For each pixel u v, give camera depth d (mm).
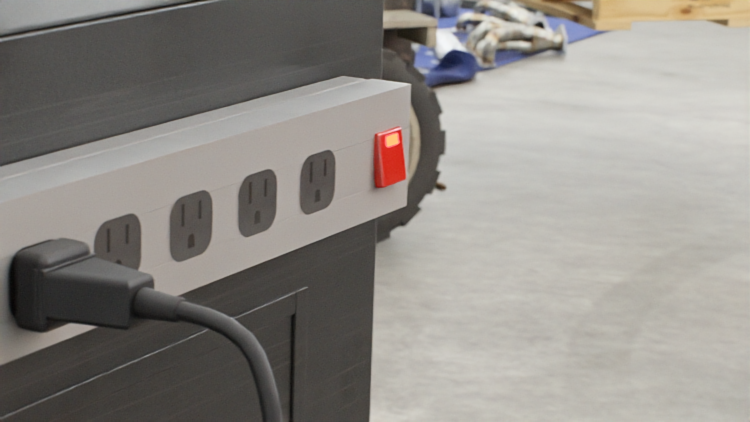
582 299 4027
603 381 3532
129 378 912
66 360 872
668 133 5684
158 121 906
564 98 6154
